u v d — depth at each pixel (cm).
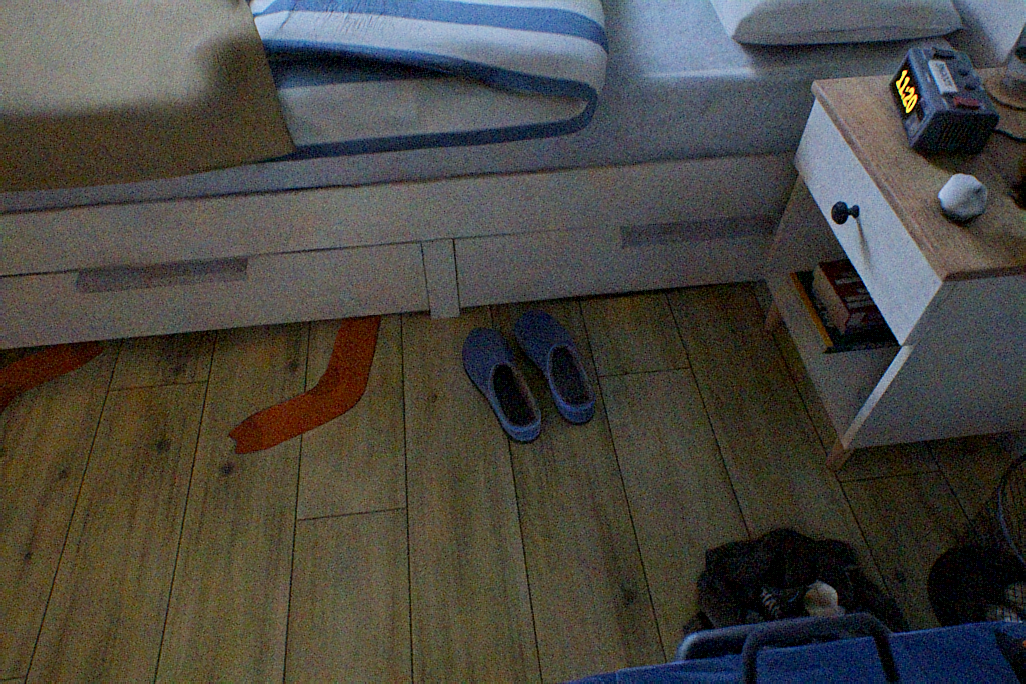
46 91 111.0
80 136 108.5
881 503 126.6
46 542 122.2
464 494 127.8
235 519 124.8
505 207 132.2
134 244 128.4
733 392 141.6
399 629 113.2
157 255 130.9
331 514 125.4
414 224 132.7
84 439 135.0
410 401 140.3
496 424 137.0
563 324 152.6
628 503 126.7
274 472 130.6
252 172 117.9
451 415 138.2
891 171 97.3
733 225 139.5
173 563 119.9
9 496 127.6
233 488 128.6
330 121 112.6
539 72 112.1
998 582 117.5
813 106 114.1
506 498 127.3
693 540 122.4
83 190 116.9
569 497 127.4
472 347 142.3
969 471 130.6
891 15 120.3
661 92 120.3
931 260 88.1
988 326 95.9
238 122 110.4
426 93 114.0
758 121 122.9
